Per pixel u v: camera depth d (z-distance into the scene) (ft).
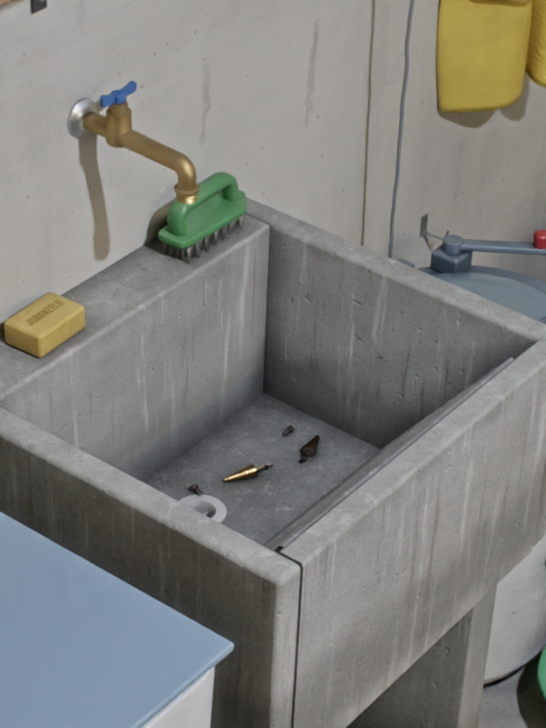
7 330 8.045
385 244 10.604
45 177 8.028
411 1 9.131
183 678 6.510
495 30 10.125
